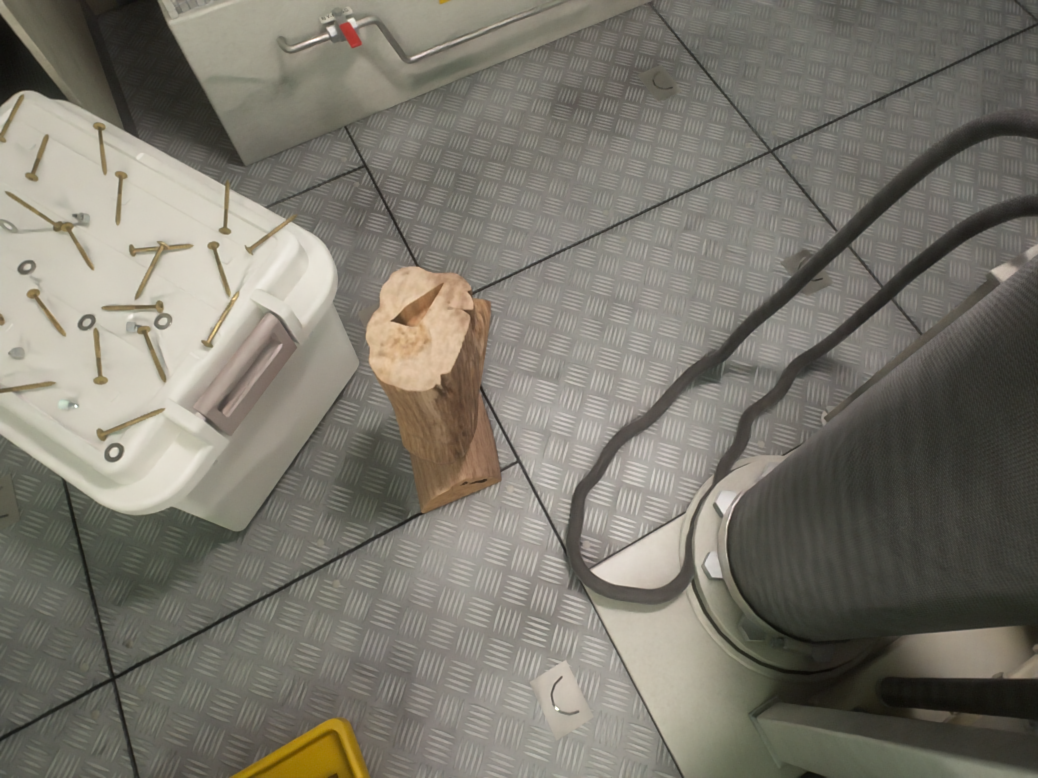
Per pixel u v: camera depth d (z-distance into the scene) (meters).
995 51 1.360
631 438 1.040
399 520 0.990
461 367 0.706
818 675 0.903
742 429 1.014
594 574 0.922
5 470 1.017
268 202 1.211
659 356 1.095
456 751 0.874
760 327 1.116
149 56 1.349
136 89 1.315
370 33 1.141
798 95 1.314
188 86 1.319
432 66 1.264
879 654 0.901
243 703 0.895
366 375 1.080
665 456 1.029
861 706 0.869
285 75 1.126
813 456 0.647
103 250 0.770
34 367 0.712
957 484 0.416
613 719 0.889
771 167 1.245
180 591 0.950
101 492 0.697
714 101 1.307
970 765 0.465
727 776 0.864
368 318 1.119
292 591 0.951
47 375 0.709
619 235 1.186
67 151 0.825
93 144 0.828
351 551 0.979
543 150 1.259
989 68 1.342
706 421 1.052
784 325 1.117
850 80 1.329
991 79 1.331
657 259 1.167
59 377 0.708
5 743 0.875
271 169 1.240
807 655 0.836
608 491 1.008
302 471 1.018
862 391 0.935
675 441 1.039
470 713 0.891
